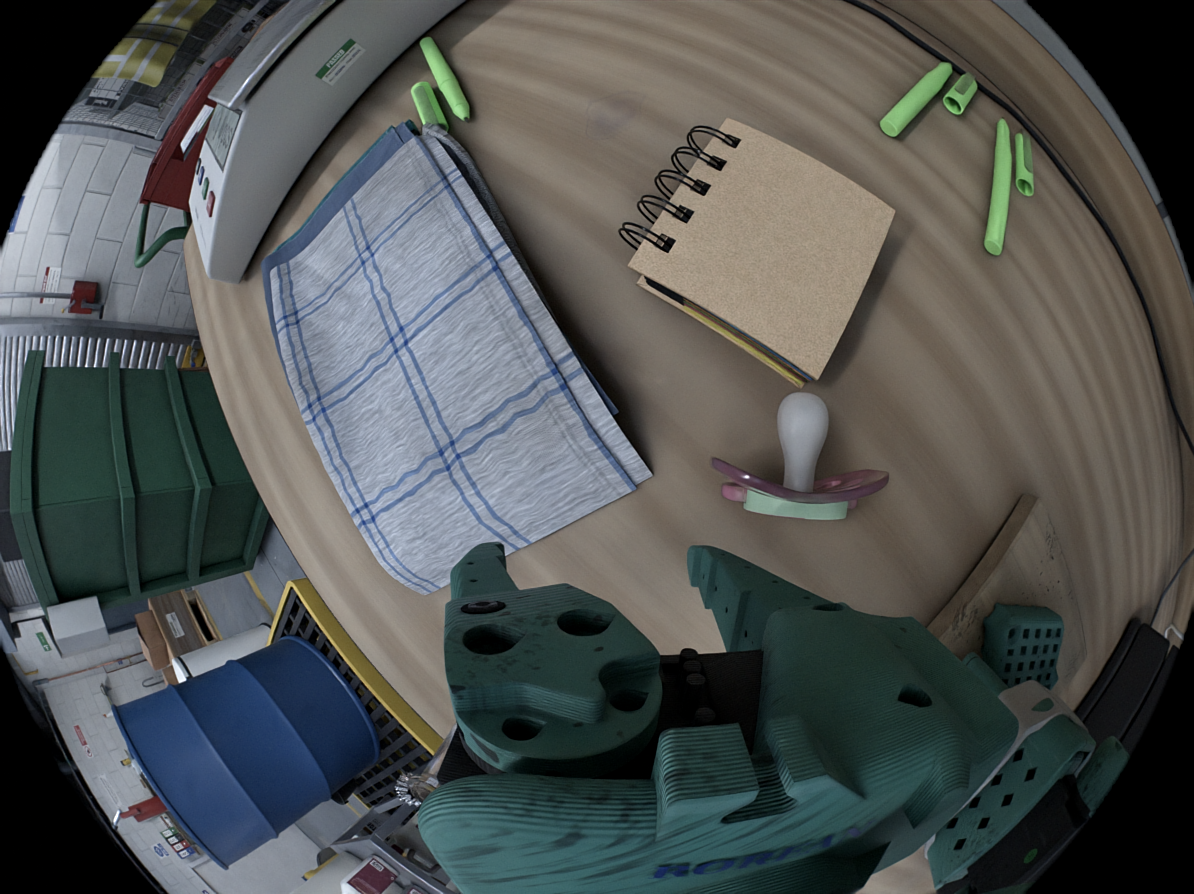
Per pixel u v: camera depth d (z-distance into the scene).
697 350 0.148
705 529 0.150
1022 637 0.081
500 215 0.163
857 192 0.107
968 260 0.112
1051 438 0.101
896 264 0.124
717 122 0.139
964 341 0.117
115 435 0.697
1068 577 0.084
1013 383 0.109
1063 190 0.071
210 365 0.250
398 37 0.164
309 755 0.736
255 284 0.226
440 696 0.189
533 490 0.151
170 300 1.295
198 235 0.200
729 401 0.146
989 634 0.096
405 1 0.135
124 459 0.705
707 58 0.136
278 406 0.215
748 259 0.121
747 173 0.117
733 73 0.134
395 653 0.196
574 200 0.158
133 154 0.465
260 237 0.214
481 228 0.150
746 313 0.122
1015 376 0.108
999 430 0.113
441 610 0.184
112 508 0.624
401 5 0.136
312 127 0.181
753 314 0.122
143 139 0.270
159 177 0.273
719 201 0.121
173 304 1.331
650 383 0.154
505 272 0.147
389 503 0.163
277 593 1.552
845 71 0.116
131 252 0.847
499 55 0.166
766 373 0.142
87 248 0.506
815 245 0.114
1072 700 0.073
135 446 0.809
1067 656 0.077
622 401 0.157
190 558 1.072
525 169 0.163
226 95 0.111
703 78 0.138
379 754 1.027
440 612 0.184
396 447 0.161
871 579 0.133
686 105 0.142
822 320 0.116
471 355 0.151
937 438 0.123
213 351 0.248
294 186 0.215
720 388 0.147
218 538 1.244
